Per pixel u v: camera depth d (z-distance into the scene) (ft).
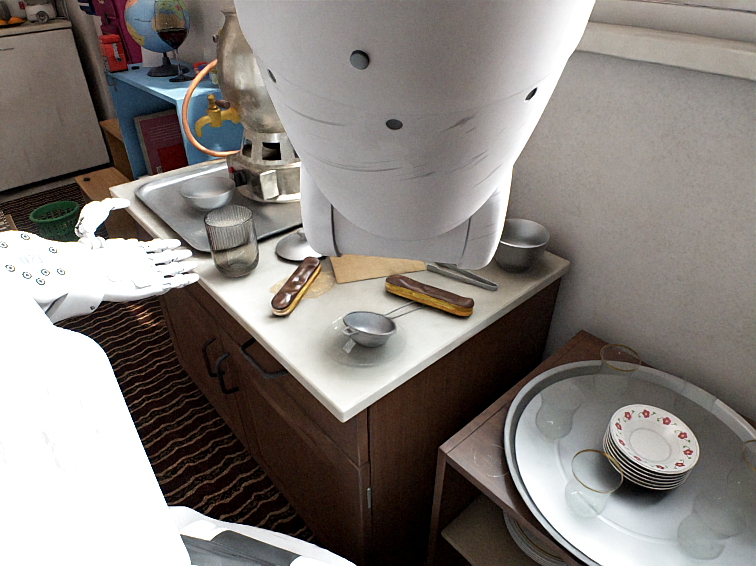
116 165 7.492
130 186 3.689
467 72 0.329
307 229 0.739
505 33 0.310
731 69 1.799
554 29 0.328
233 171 3.481
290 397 2.585
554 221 2.806
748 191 1.998
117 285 1.754
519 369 3.002
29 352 0.536
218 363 3.103
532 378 2.536
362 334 1.993
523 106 0.394
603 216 2.562
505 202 0.684
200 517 2.436
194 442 4.183
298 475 3.039
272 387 2.724
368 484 2.332
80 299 1.582
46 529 0.578
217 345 3.309
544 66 0.356
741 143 1.951
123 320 5.594
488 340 2.524
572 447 2.159
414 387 2.213
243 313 2.364
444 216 0.571
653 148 2.234
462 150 0.414
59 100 8.493
